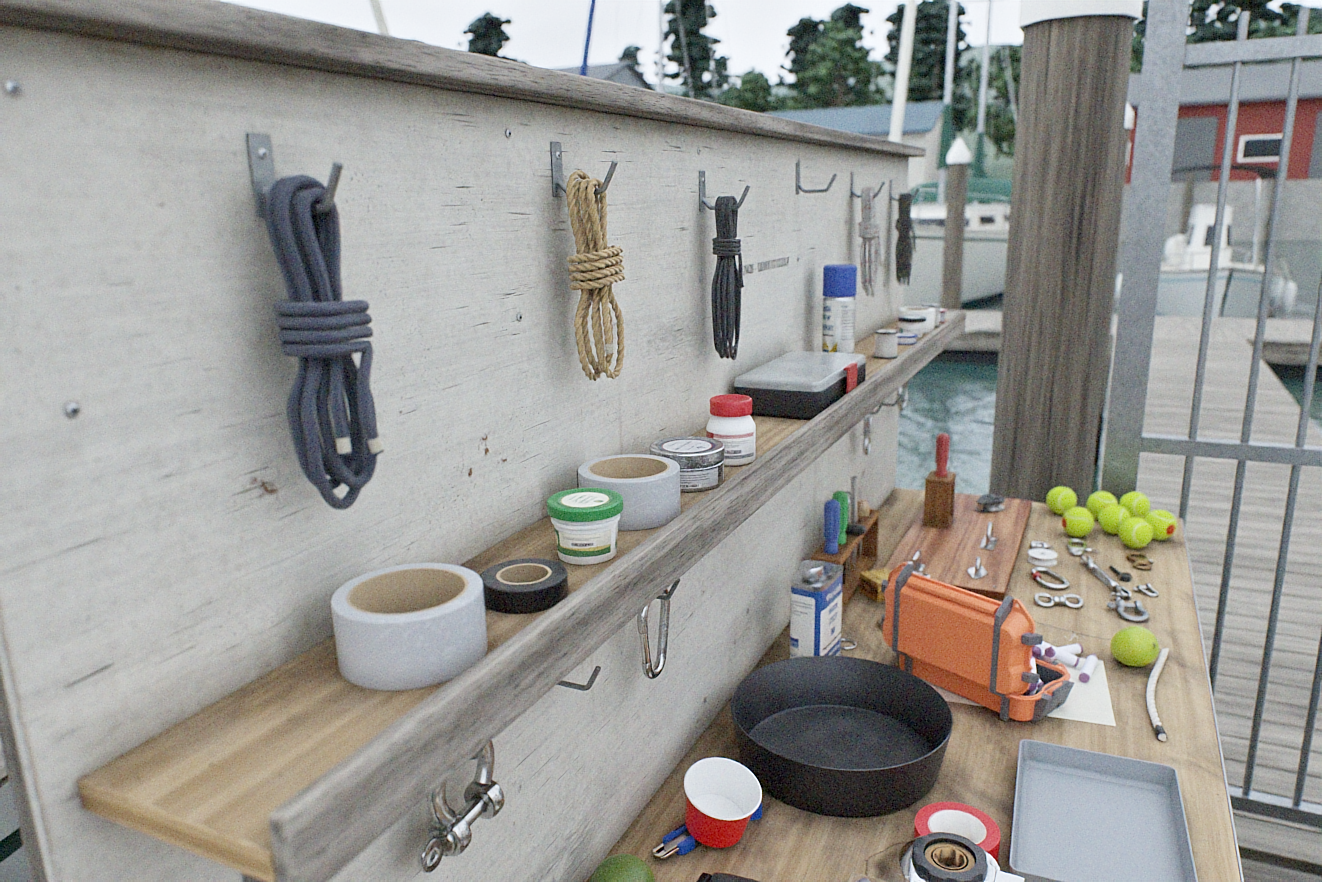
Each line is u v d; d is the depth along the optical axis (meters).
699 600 1.321
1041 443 2.715
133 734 0.544
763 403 1.326
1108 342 7.211
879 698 1.410
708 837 1.115
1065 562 1.984
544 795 0.978
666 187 1.109
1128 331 2.256
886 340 1.776
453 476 0.792
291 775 0.513
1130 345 2.261
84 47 0.484
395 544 0.734
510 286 0.842
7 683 0.483
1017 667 1.335
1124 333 2.260
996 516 2.223
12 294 0.463
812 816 1.189
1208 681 1.495
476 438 0.817
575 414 0.966
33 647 0.488
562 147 0.899
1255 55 2.039
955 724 1.388
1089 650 1.602
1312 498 5.143
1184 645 1.612
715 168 1.235
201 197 0.553
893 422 2.427
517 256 0.848
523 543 0.856
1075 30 2.436
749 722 1.370
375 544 0.713
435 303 0.751
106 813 0.509
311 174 0.626
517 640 0.617
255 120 0.582
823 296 1.744
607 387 1.022
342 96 0.644
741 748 1.272
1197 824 1.157
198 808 0.487
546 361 0.907
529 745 0.942
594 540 0.794
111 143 0.501
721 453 1.004
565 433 0.951
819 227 1.682
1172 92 2.104
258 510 0.611
